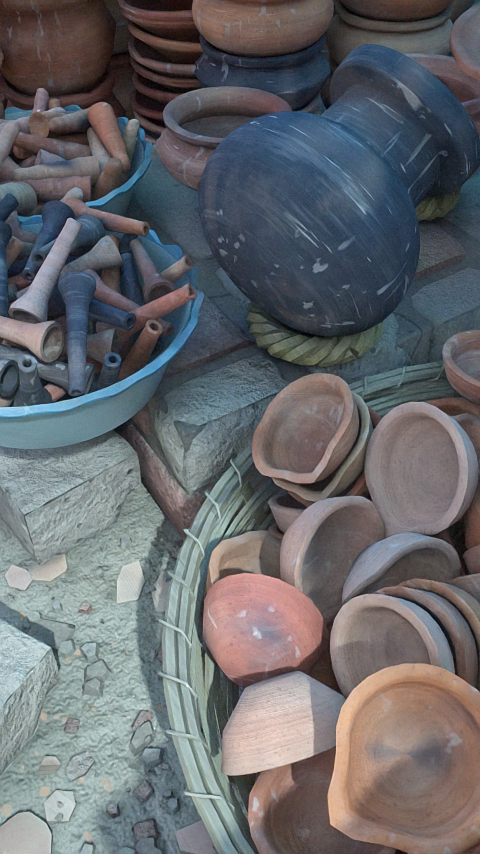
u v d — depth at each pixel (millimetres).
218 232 606
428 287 768
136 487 755
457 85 827
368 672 476
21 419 575
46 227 663
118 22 1132
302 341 674
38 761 610
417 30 875
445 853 377
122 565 733
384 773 414
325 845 433
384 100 608
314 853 429
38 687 596
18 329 572
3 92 1053
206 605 504
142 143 831
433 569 525
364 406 572
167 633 508
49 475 712
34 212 770
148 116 1037
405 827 392
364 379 667
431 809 402
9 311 585
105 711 637
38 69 992
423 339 738
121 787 596
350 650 475
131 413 637
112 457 726
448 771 412
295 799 444
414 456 557
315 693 442
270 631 474
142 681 654
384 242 570
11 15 967
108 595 709
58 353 582
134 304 628
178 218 859
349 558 553
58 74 1000
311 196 554
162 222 858
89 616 697
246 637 474
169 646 502
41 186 758
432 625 432
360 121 604
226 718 531
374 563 484
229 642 478
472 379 614
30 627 687
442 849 377
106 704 641
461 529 665
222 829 426
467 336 660
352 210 556
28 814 579
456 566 512
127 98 1218
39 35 970
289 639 476
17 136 738
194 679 514
